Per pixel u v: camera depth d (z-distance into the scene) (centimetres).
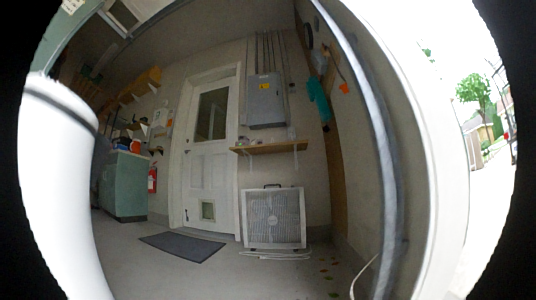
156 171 159.6
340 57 58.8
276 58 166.7
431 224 14.0
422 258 13.5
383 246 21.0
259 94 142.6
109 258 36.1
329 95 92.3
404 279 16.0
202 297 38.3
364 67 33.8
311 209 117.1
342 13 40.8
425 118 19.1
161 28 141.2
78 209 11.3
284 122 132.6
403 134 27.4
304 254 86.1
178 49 192.3
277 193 119.0
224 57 186.8
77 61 89.1
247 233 105.1
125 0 49.8
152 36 148.3
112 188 106.8
